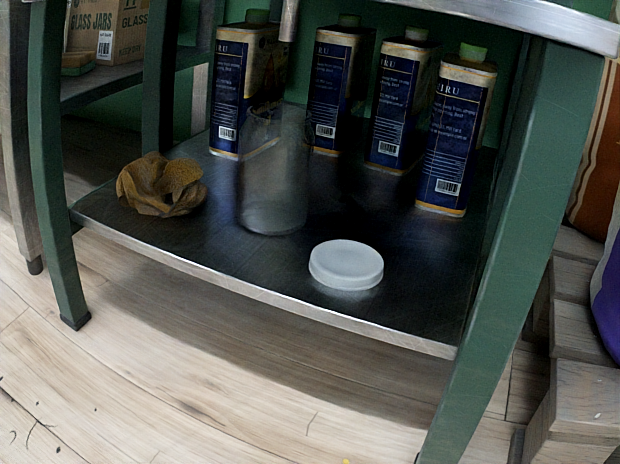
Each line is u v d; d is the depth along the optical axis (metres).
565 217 0.719
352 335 0.605
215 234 0.465
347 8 0.866
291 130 0.769
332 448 0.440
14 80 0.422
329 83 0.652
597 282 0.481
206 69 0.914
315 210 0.543
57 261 0.443
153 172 0.488
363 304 0.407
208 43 0.891
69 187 0.801
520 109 0.470
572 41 0.226
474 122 0.532
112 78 0.652
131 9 0.709
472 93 0.519
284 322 0.605
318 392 0.508
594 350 0.439
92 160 0.924
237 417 0.452
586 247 0.640
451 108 0.531
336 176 0.634
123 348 0.494
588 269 0.585
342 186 0.610
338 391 0.515
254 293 0.408
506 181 0.503
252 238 0.471
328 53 0.636
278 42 0.622
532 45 0.442
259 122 0.641
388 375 0.550
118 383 0.443
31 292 0.516
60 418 0.359
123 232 0.435
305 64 0.932
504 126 0.832
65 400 0.385
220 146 0.631
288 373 0.526
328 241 0.466
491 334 0.318
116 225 0.443
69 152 0.942
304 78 0.944
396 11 0.846
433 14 0.831
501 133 0.883
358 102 0.708
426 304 0.420
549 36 0.229
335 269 0.428
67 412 0.371
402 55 0.602
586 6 0.745
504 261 0.295
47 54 0.349
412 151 0.669
